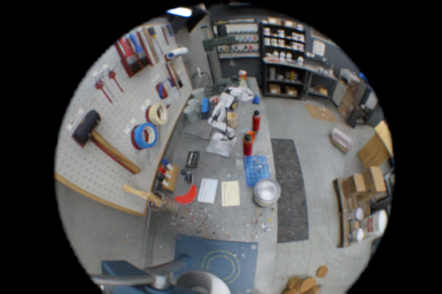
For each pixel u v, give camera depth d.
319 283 0.764
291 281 0.877
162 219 0.596
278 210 1.324
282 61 1.577
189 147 0.791
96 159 0.254
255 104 0.914
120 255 0.314
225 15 0.923
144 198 0.510
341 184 1.179
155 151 0.593
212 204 0.600
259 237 0.497
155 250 0.518
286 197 1.375
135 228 0.448
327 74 1.419
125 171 0.397
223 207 0.586
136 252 0.414
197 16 0.447
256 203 0.537
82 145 0.189
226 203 0.592
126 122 0.373
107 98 0.245
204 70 1.262
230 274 0.425
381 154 0.781
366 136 1.534
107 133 0.289
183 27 0.523
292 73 1.774
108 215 0.309
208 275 0.223
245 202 0.581
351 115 1.535
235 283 0.400
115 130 0.324
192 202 0.618
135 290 0.101
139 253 0.432
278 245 1.152
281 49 1.489
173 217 0.594
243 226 0.532
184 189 0.659
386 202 0.539
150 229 0.528
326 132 1.732
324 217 1.164
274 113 2.078
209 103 0.867
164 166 0.686
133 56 0.240
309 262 0.960
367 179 0.832
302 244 1.091
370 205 0.903
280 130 1.866
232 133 0.638
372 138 0.914
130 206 0.415
